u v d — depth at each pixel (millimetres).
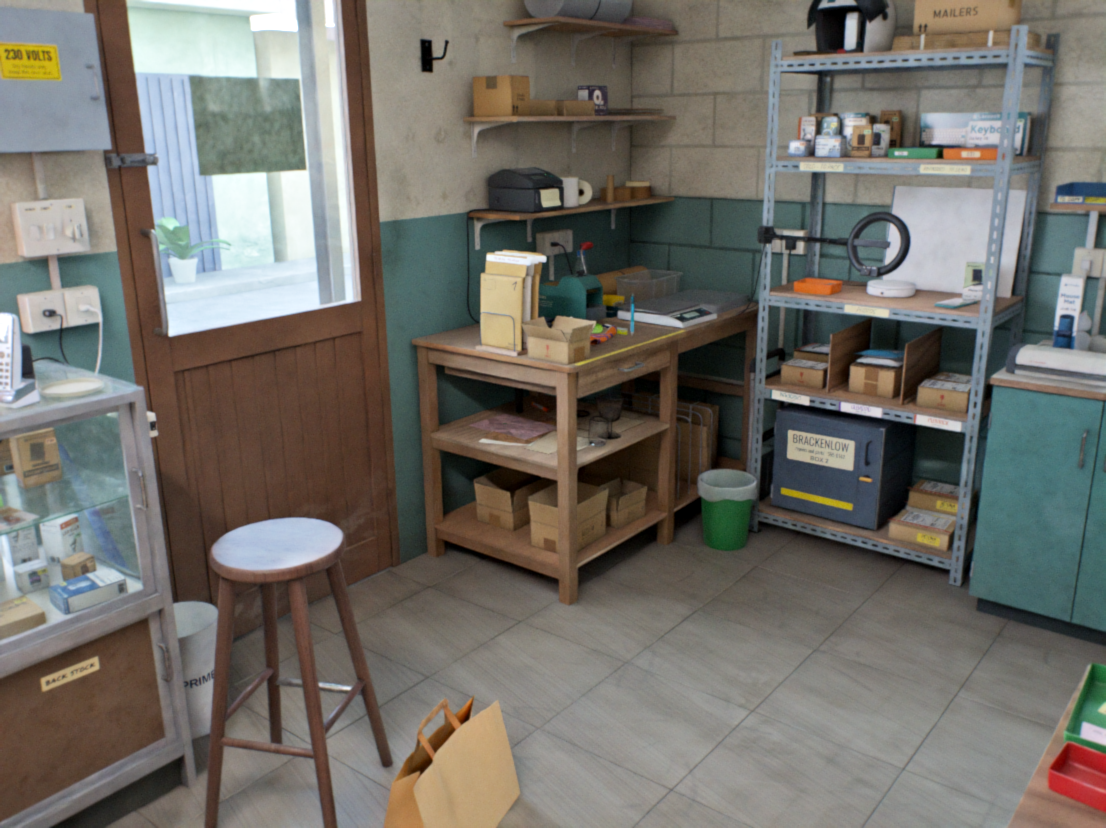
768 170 3359
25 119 2175
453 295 3472
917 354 3332
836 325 3780
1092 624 2857
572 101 3520
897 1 3373
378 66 3040
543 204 3393
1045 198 3231
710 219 4011
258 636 3012
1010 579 2974
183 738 2286
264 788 2321
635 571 3420
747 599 3212
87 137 2287
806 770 2366
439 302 3423
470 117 3338
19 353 1912
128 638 2160
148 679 2216
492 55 3423
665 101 4013
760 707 2622
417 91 3182
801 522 3596
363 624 3077
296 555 2058
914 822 2188
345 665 2845
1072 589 2869
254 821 2212
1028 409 2829
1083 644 2918
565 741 2486
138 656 2187
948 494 3488
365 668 2293
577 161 3897
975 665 2813
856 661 2840
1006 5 2931
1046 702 2632
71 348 2438
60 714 2065
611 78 3980
